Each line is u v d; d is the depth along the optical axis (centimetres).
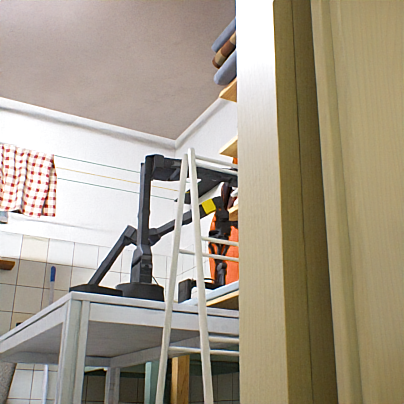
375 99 73.8
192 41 289.3
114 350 189.7
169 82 324.7
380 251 65.5
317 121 78.9
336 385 66.1
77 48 296.3
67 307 111.0
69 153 351.6
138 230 149.3
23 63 309.6
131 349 186.2
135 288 136.8
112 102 346.2
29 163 274.2
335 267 65.7
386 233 66.8
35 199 269.9
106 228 346.7
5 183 266.0
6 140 335.5
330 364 66.6
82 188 348.0
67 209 339.1
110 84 327.6
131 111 355.9
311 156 76.2
